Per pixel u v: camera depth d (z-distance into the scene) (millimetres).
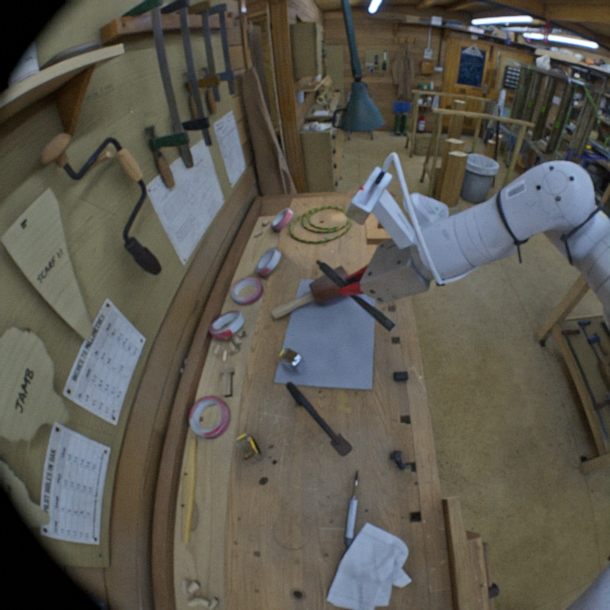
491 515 1036
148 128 445
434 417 1411
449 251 305
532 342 1735
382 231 1067
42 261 220
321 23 3005
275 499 461
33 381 183
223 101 810
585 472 1094
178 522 408
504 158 4087
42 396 194
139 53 346
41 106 160
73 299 284
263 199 1235
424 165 2992
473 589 328
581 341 1449
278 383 644
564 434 1291
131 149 423
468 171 2721
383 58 3669
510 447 1275
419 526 434
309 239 1026
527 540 916
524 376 1566
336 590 331
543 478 1135
